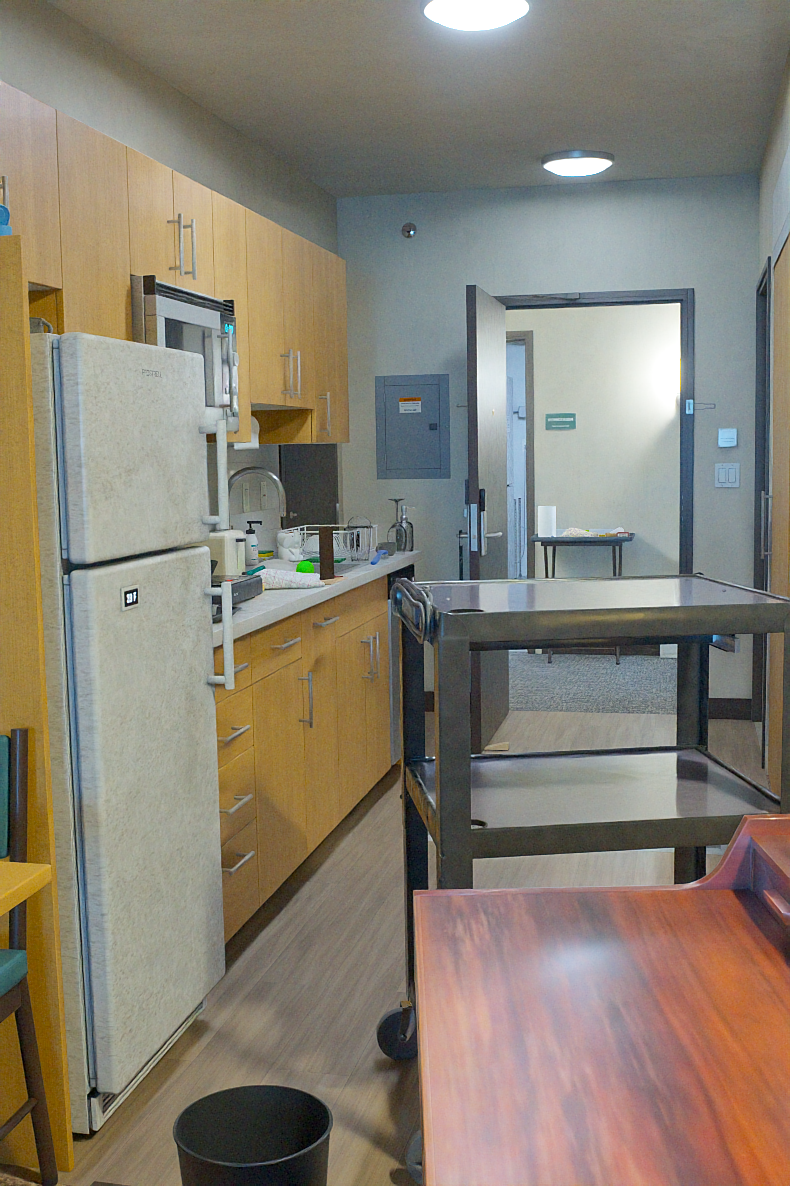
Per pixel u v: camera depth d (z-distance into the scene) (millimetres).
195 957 2876
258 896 3547
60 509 2380
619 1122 1130
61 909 2465
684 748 2873
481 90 4574
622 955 1507
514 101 4727
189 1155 1985
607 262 6245
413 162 5719
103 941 2453
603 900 1693
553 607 2319
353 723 4533
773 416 5075
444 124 5052
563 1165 1063
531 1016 1349
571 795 2509
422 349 6493
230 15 3725
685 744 2880
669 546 8248
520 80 4454
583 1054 1261
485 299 5739
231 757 3332
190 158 4609
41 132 2873
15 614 2309
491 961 1498
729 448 6220
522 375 12042
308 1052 2906
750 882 1718
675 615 2263
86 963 2478
